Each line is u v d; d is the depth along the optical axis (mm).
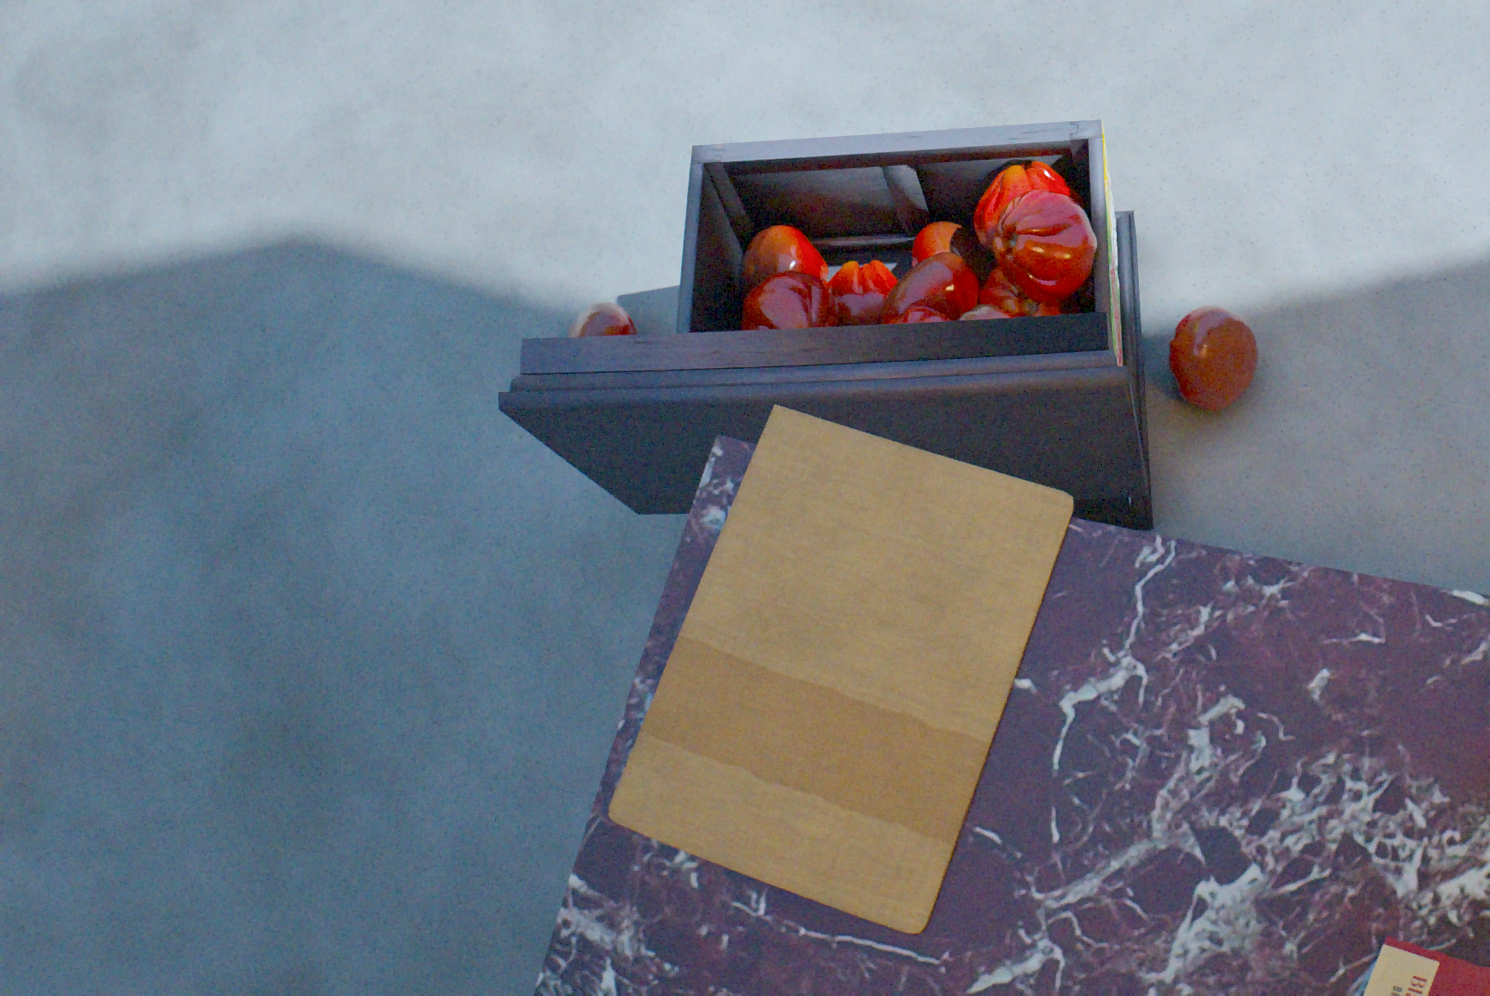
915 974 650
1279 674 721
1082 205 1493
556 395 1040
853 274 1519
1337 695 714
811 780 695
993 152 1486
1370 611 735
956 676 721
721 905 667
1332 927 657
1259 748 702
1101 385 1038
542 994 642
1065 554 755
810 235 1605
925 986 647
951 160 1493
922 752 701
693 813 686
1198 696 717
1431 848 674
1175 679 721
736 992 645
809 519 763
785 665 724
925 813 686
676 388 1041
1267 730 707
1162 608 740
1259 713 711
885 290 1512
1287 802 688
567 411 1041
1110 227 1499
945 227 1549
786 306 1427
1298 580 744
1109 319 1382
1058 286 1383
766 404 1038
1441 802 685
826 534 759
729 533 760
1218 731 707
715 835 681
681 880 673
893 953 655
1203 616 737
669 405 1037
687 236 1436
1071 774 699
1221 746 704
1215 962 650
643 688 722
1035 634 735
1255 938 655
